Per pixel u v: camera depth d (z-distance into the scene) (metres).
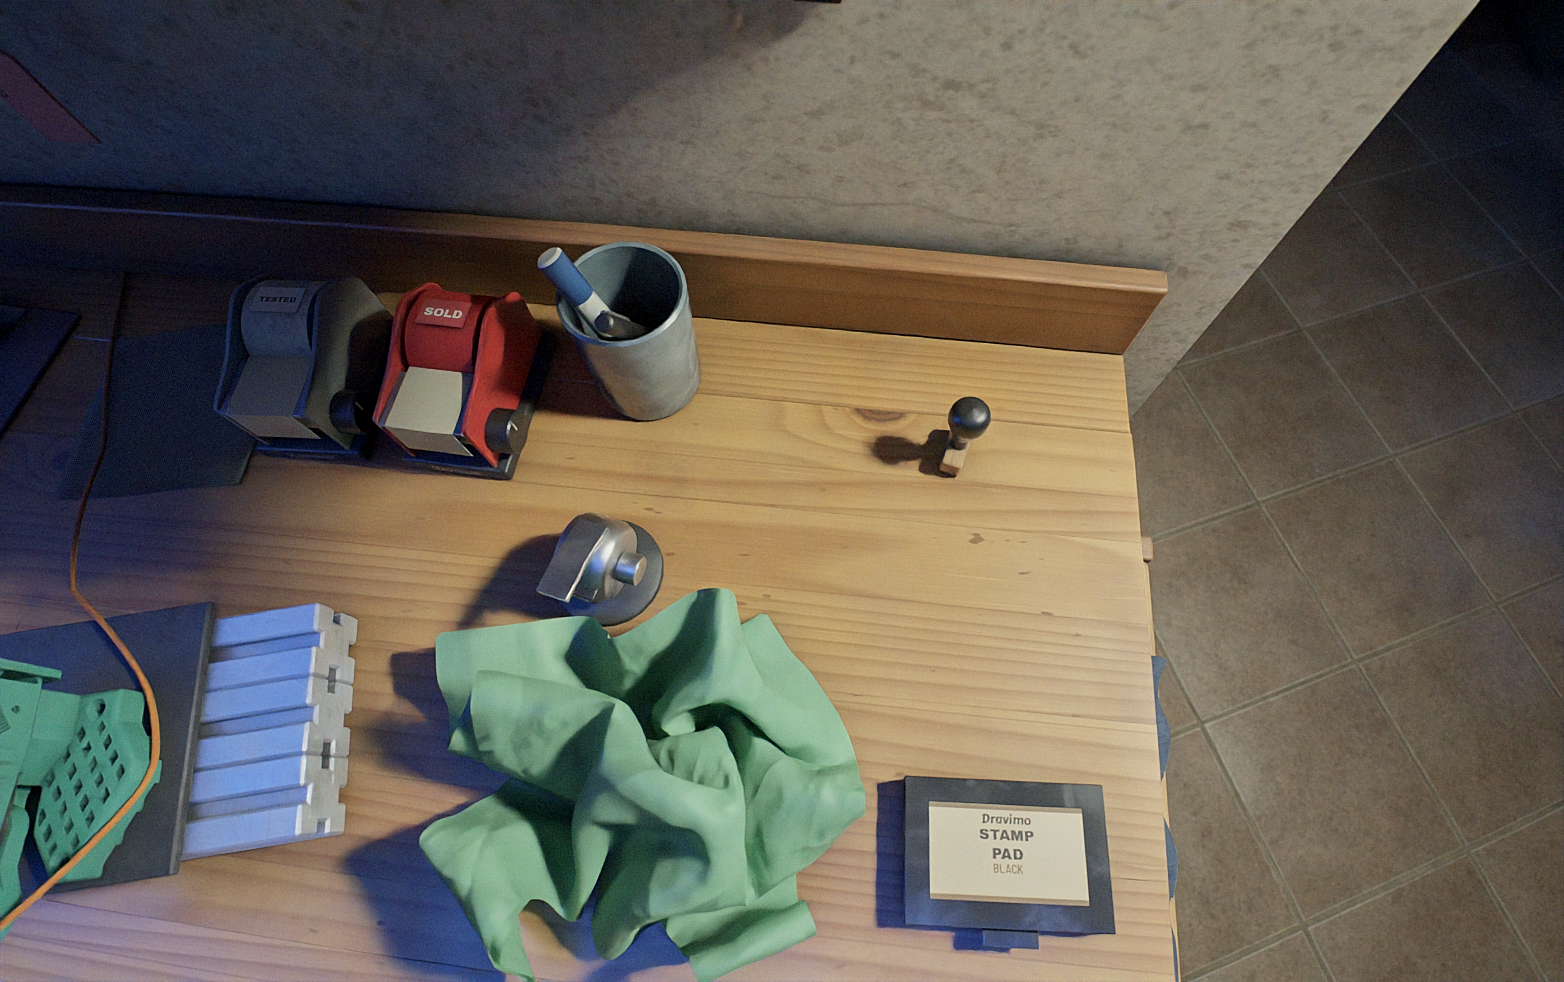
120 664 0.371
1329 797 1.101
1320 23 0.305
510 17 0.343
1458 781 1.108
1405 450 1.345
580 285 0.400
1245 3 0.301
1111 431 0.480
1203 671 1.180
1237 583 1.240
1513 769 1.114
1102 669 0.417
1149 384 0.569
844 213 0.438
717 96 0.373
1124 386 0.493
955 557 0.444
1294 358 1.425
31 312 0.517
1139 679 0.414
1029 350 0.505
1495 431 1.359
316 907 0.368
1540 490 1.309
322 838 0.381
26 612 0.430
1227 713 1.154
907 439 0.477
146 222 0.478
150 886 0.371
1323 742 1.134
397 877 0.373
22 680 0.327
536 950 0.360
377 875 0.374
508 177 0.439
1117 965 0.357
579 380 0.496
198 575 0.440
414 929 0.364
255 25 0.359
